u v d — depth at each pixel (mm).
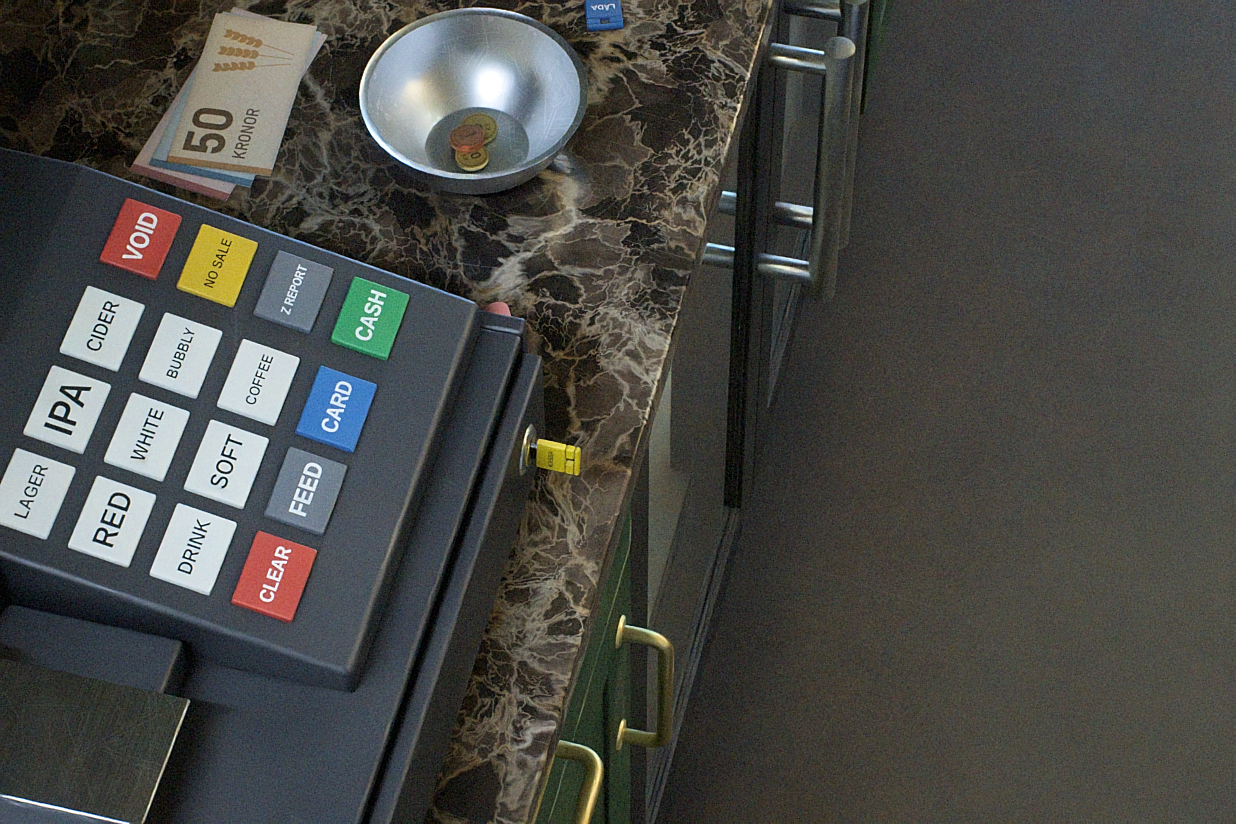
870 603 2861
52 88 1998
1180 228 3112
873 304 3059
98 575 1593
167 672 1586
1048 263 3087
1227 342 3029
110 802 1539
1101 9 3282
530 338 1879
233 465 1640
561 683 1741
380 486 1657
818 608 2858
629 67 2004
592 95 1991
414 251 1919
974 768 2761
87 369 1654
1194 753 2768
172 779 1584
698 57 2009
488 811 1695
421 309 1722
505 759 1713
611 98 1989
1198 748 2771
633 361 1869
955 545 2897
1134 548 2893
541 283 1904
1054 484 2935
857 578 2876
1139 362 3016
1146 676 2814
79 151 1967
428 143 1966
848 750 2772
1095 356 3021
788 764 2765
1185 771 2758
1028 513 2916
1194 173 3152
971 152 3171
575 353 1873
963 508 2920
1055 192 3139
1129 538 2900
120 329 1668
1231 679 2811
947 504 2923
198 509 1625
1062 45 3253
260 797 1578
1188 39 3257
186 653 1618
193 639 1605
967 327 3042
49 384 1641
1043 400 2991
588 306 1893
